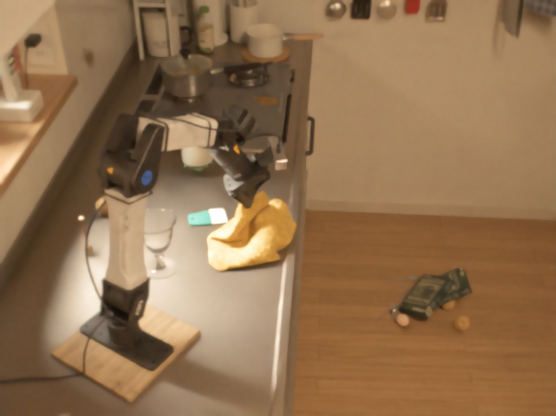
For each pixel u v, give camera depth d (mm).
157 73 2432
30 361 1392
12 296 1540
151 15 2493
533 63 2786
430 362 2519
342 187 3181
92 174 1934
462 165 3082
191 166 1922
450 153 3049
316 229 3136
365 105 2931
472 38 2737
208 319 1493
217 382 1357
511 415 2339
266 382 1359
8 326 1467
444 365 2509
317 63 2830
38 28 1835
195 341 1442
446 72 2827
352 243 3060
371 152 3065
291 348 1712
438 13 2653
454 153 3048
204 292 1560
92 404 1311
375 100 2915
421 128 2983
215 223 1755
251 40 2522
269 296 1554
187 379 1362
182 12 2728
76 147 1979
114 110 2231
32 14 780
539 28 2701
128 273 1310
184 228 1746
